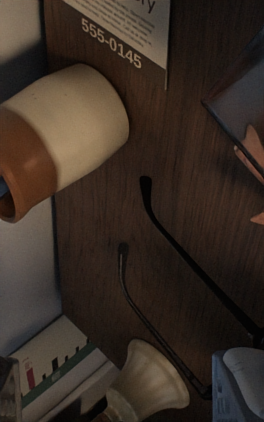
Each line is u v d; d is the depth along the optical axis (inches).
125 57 18.41
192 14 15.74
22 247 29.19
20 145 18.05
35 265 30.90
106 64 19.34
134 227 23.30
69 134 18.63
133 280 25.59
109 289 27.68
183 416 29.13
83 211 25.57
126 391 26.99
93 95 19.12
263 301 19.93
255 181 17.28
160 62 17.40
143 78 18.42
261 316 20.44
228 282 20.78
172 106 18.14
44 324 35.20
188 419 28.90
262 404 4.53
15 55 21.92
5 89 22.54
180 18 16.10
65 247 28.72
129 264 25.11
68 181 19.32
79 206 25.60
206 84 16.68
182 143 18.70
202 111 17.34
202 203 19.54
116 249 25.24
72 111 18.74
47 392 41.07
